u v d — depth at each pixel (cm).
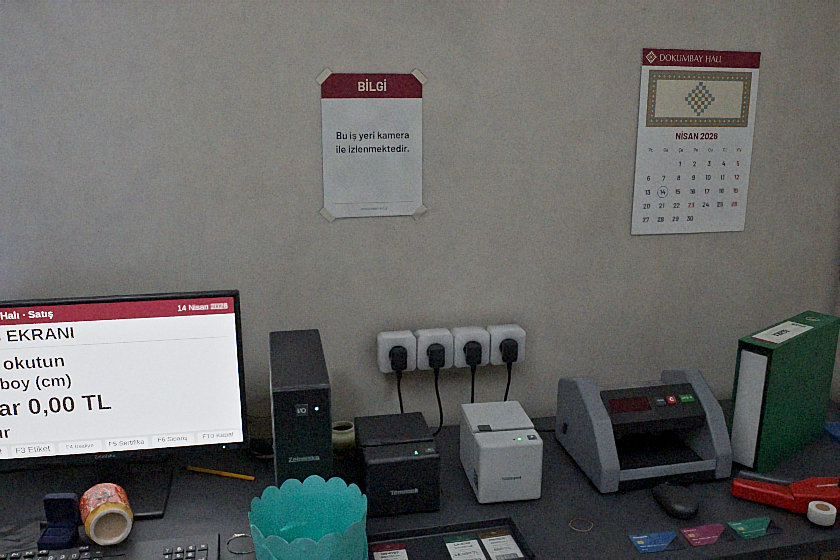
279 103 151.2
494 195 165.1
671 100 167.7
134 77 144.4
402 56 153.9
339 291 163.3
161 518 136.8
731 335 186.6
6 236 146.5
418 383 172.3
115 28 141.5
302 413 124.5
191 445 143.4
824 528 133.4
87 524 125.3
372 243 162.2
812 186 181.1
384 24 151.6
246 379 163.8
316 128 153.9
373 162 157.6
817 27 171.2
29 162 144.1
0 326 130.8
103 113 144.8
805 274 186.9
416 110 156.8
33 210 146.4
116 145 146.7
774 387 147.5
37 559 120.6
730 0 165.3
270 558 112.7
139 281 154.0
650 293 179.0
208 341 139.2
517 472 141.0
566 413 160.7
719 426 151.1
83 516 126.7
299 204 156.9
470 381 174.9
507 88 159.9
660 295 179.7
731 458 149.5
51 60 140.5
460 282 168.4
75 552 123.6
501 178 164.5
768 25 168.6
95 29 140.8
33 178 145.0
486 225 166.4
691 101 168.8
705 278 181.1
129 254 152.3
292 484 126.9
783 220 181.7
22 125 142.2
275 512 125.6
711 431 150.6
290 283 160.6
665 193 173.0
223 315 138.6
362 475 141.7
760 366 147.9
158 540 127.6
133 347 136.6
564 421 162.0
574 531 133.7
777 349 144.9
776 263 184.3
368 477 135.1
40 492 144.6
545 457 160.9
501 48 157.6
